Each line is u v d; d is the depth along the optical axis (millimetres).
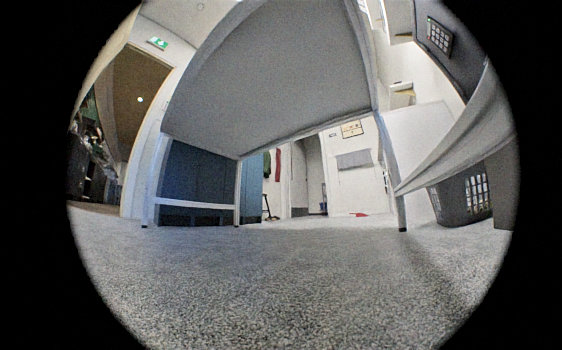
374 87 550
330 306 147
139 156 946
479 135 53
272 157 3011
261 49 418
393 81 1637
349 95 666
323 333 96
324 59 469
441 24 135
